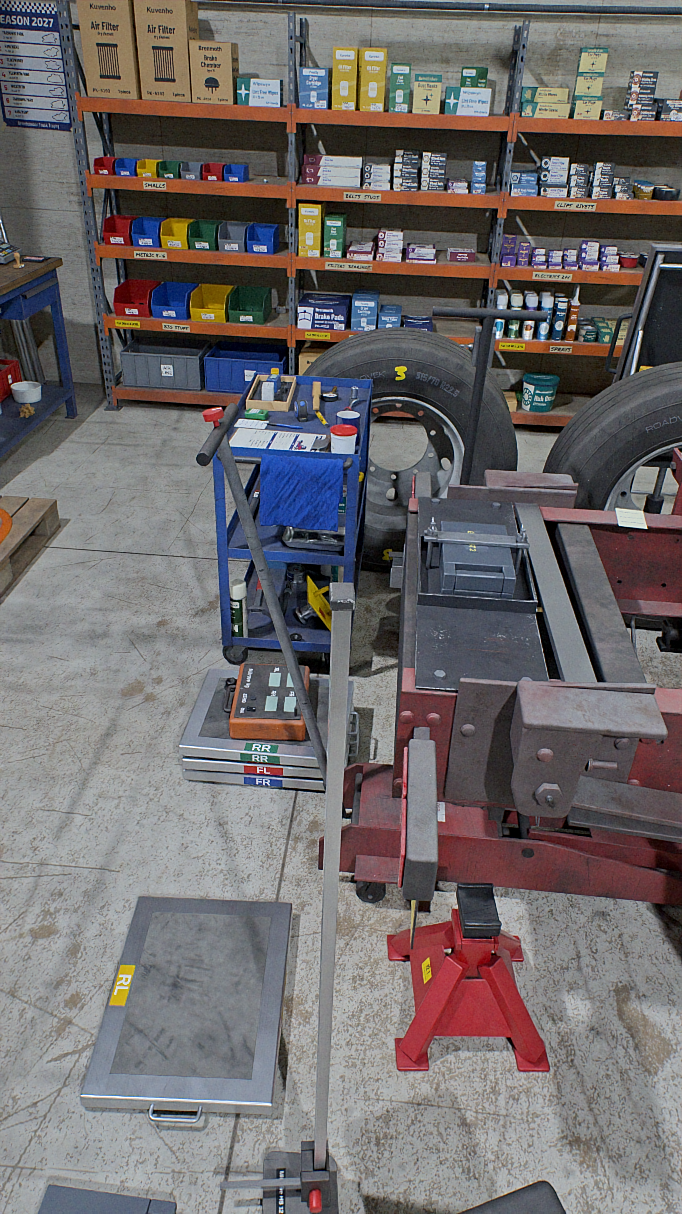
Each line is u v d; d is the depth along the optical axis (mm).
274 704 2555
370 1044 1905
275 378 3057
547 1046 1917
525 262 4815
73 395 5220
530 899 2256
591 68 4355
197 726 2578
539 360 5511
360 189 4619
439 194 4599
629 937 2169
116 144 5058
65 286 5519
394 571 2157
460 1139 1745
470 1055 1892
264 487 2564
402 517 3637
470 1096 1818
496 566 1769
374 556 3662
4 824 2417
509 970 1973
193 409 5478
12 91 4960
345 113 4438
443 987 1851
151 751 2694
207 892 2238
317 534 2934
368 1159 1707
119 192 5194
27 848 2346
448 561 1775
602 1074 1870
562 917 2212
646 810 1528
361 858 2194
